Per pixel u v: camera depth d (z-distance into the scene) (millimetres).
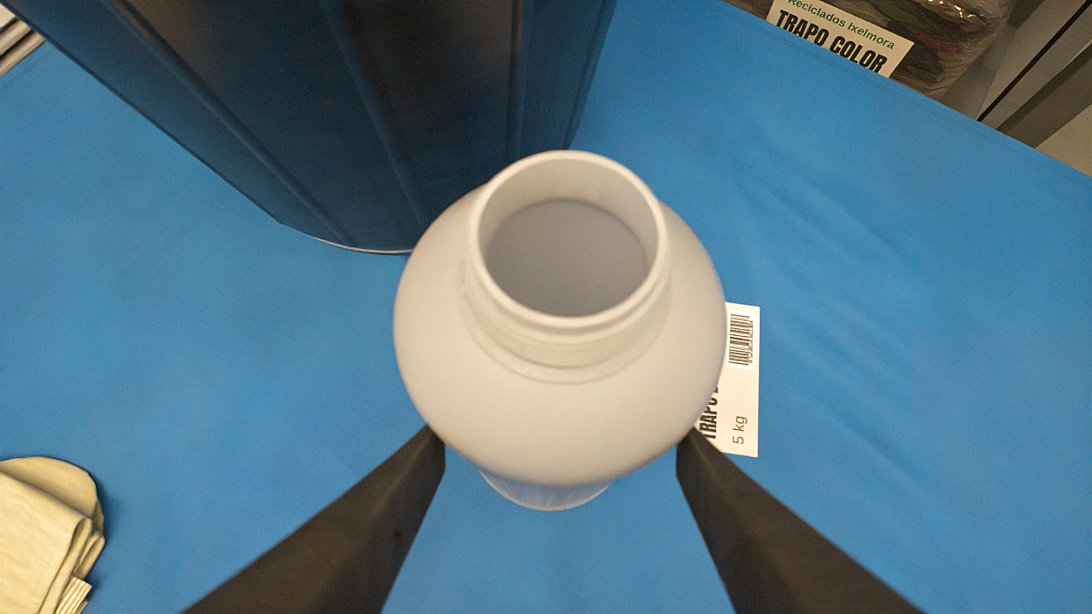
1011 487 305
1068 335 339
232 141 213
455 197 279
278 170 231
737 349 333
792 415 319
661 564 290
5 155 379
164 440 310
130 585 282
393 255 353
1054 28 819
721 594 285
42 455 306
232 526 294
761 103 402
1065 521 299
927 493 304
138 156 379
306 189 249
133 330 333
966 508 301
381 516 101
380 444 310
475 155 250
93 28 156
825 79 411
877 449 312
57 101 397
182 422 313
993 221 368
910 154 387
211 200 367
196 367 325
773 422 317
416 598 282
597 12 228
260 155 219
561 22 206
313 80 176
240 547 290
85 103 396
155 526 293
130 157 379
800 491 304
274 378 323
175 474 303
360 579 90
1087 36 645
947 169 383
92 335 332
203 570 286
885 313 343
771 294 346
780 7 624
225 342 331
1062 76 459
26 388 319
